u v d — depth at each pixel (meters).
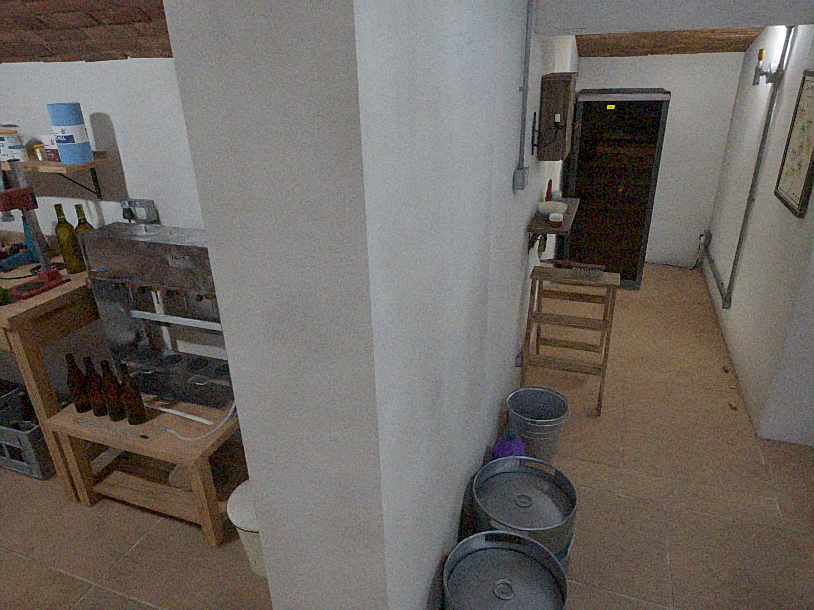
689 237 4.663
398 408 1.200
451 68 1.270
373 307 0.999
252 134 0.937
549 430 2.453
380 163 0.952
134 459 2.519
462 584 1.694
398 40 0.962
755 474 2.436
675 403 2.939
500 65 1.766
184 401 2.270
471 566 1.754
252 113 0.921
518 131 2.229
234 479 2.377
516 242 2.537
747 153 3.582
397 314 1.123
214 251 1.067
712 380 3.129
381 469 1.143
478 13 1.433
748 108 3.715
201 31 0.896
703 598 1.897
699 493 2.343
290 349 1.096
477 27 1.440
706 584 1.946
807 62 2.610
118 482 2.383
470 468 2.089
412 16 1.010
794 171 2.531
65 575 2.064
